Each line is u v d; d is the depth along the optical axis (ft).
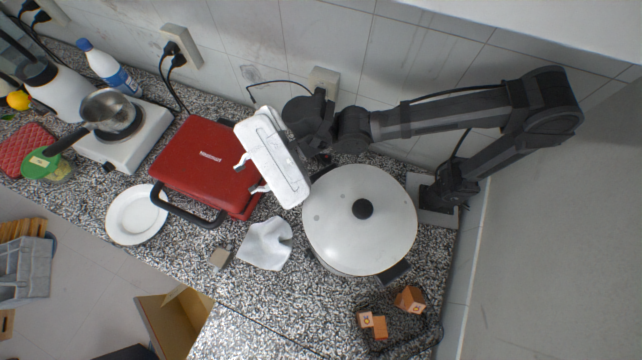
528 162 1.713
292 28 1.702
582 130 1.352
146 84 2.987
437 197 2.049
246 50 2.079
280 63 2.052
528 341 1.185
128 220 2.291
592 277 1.011
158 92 2.932
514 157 1.363
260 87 2.463
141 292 4.771
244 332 1.930
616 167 1.086
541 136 1.068
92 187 2.450
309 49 1.802
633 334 0.808
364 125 1.298
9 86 2.795
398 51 1.533
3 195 5.642
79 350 4.392
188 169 2.070
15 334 4.500
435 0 0.390
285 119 1.283
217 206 1.995
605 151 1.168
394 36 1.460
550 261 1.240
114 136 2.383
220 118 2.375
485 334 1.482
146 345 4.414
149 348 4.395
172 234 2.249
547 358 1.062
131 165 2.390
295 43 1.806
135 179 2.477
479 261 1.832
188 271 2.118
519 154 1.329
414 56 1.518
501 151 1.389
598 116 1.281
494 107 1.060
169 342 3.680
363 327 1.773
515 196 1.712
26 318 4.607
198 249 2.191
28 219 5.037
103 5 2.317
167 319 4.002
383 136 1.303
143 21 2.290
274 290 2.048
